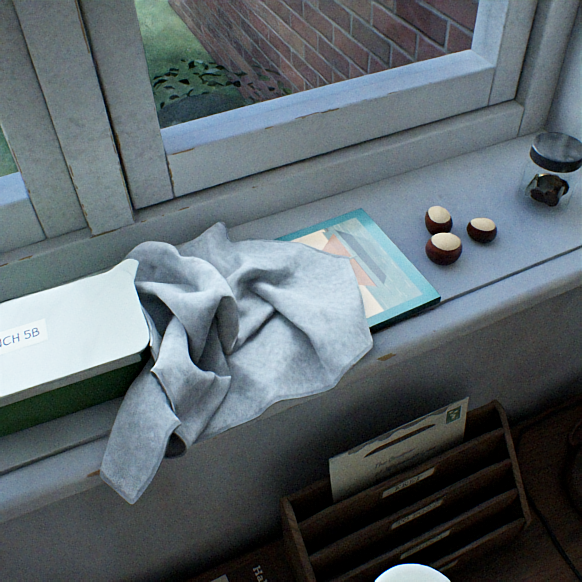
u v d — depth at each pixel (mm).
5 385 452
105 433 493
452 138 712
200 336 504
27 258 575
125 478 466
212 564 766
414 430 617
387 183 705
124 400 483
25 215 562
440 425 632
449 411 625
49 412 486
